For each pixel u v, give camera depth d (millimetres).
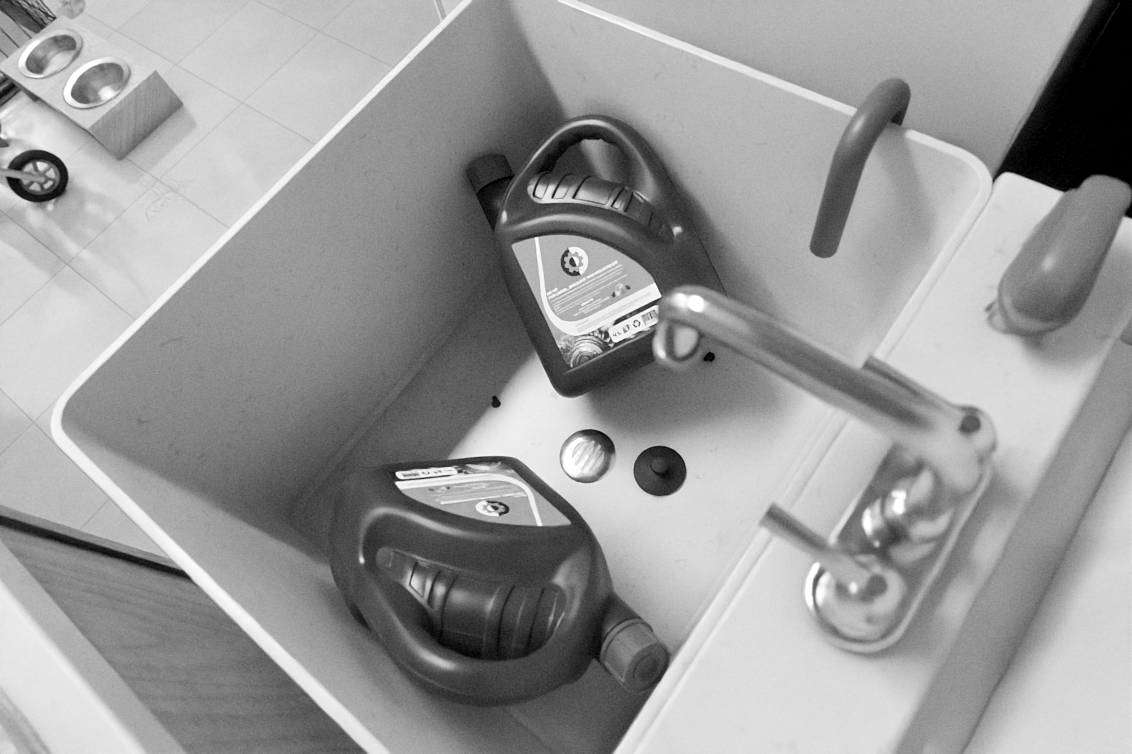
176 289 582
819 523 430
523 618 536
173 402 630
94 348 1675
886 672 392
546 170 758
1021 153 959
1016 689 371
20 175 1783
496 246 733
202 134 1929
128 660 476
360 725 421
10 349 1711
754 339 334
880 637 388
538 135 839
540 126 827
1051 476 441
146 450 623
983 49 536
